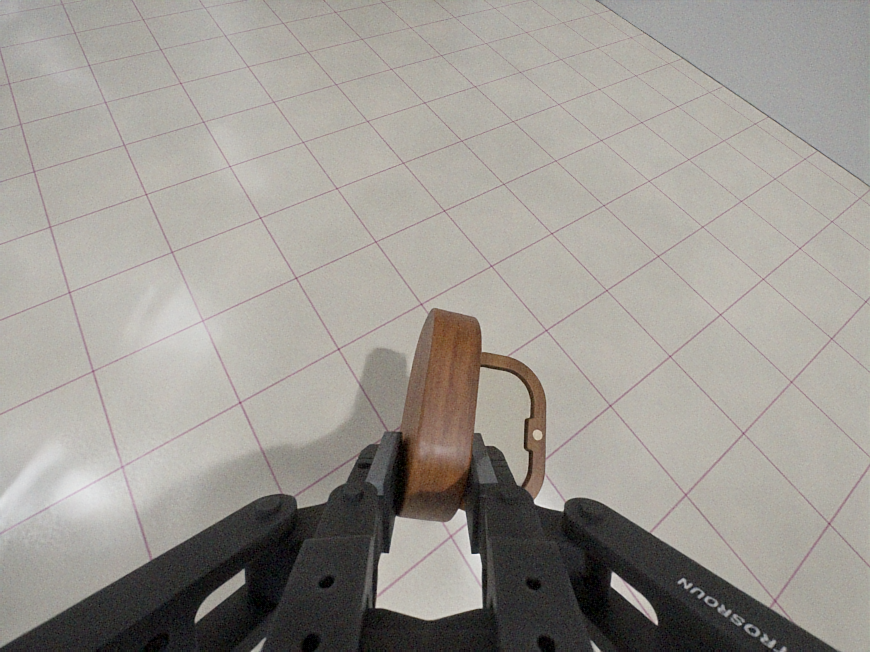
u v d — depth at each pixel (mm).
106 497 181
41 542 170
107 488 182
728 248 301
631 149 348
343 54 373
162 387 207
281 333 229
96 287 231
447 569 181
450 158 317
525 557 55
